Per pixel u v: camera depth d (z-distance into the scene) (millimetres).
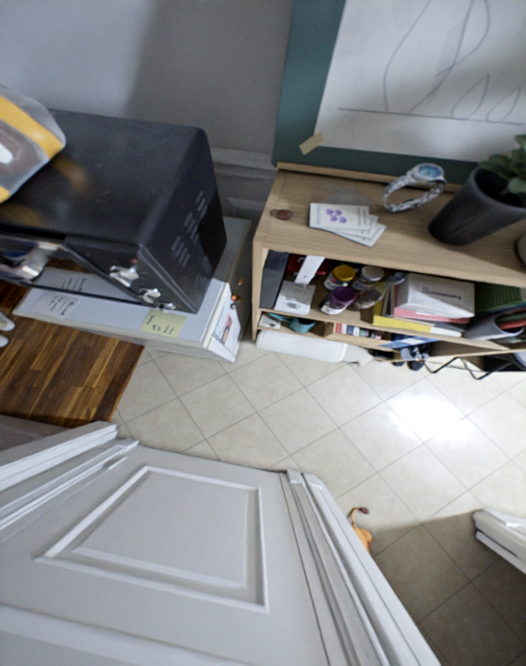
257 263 408
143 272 302
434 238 346
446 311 582
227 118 418
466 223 296
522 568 881
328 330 942
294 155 370
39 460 781
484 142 316
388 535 1065
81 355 1340
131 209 261
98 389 1275
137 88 396
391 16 241
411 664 403
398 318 648
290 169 384
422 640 455
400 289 640
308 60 278
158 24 315
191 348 673
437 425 1230
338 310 632
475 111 291
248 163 484
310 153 364
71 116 317
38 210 259
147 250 262
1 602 399
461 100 285
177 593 468
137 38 333
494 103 283
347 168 373
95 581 463
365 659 400
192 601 457
